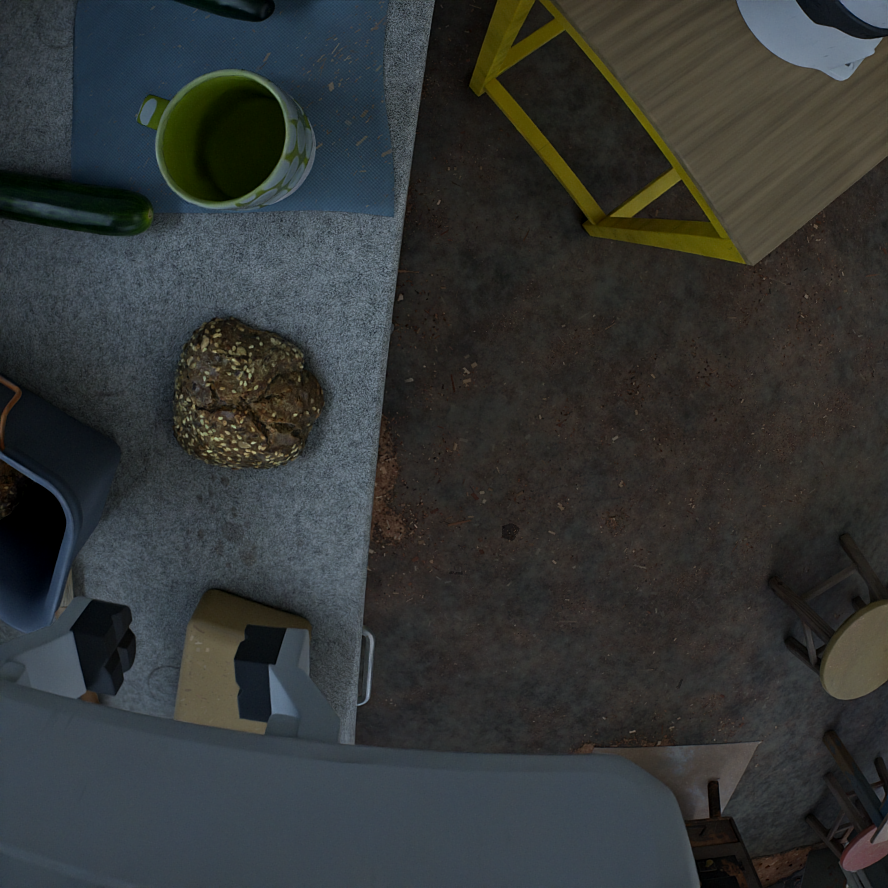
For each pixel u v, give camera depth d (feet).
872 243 4.285
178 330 1.586
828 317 4.470
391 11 1.356
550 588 5.091
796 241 4.284
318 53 1.380
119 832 0.258
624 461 4.778
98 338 1.580
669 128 1.848
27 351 1.578
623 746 5.693
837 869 6.230
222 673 1.667
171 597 1.829
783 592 4.943
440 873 0.271
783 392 4.650
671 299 4.410
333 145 1.457
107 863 0.239
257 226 1.514
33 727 0.306
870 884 5.922
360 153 1.466
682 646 5.341
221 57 1.368
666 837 0.296
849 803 5.627
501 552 4.974
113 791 0.281
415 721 5.482
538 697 5.441
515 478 4.789
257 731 1.736
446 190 4.139
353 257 1.550
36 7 1.264
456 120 3.990
